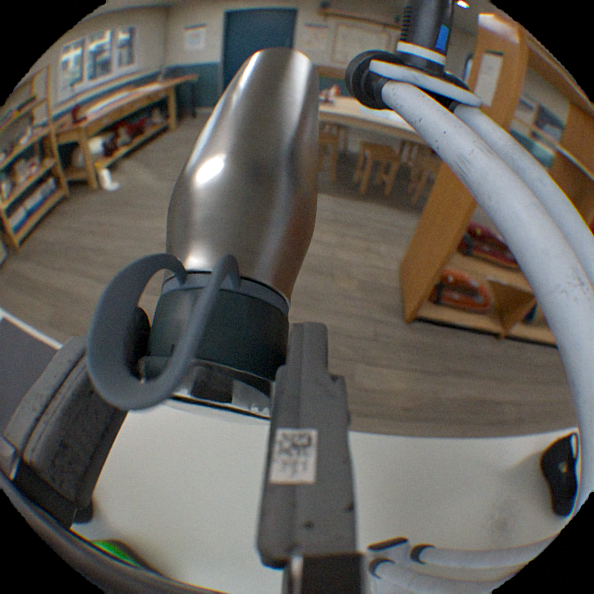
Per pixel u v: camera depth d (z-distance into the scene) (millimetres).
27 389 306
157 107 3841
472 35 2196
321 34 2921
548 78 602
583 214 840
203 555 228
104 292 52
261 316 92
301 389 64
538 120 2838
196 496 282
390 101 106
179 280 89
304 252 122
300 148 121
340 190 2562
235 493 294
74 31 1001
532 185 82
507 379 1430
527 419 1245
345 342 1529
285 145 114
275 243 103
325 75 3465
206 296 53
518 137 3296
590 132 584
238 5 2545
